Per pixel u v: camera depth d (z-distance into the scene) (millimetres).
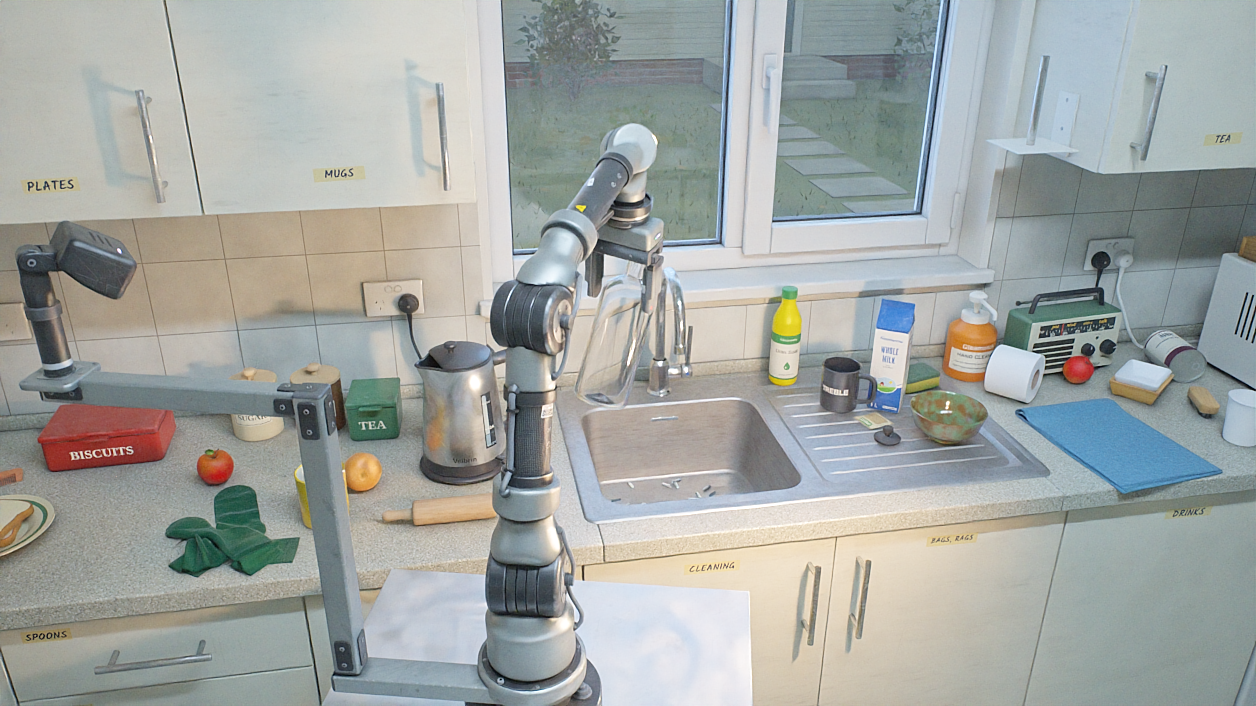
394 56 1475
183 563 1486
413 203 1572
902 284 2135
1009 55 2005
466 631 1345
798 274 2140
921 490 1719
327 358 1972
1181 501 1801
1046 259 2200
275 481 1736
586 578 1614
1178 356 2099
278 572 1496
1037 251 2186
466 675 1145
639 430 2028
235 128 1474
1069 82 1867
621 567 1618
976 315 2089
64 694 1515
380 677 1141
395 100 1502
